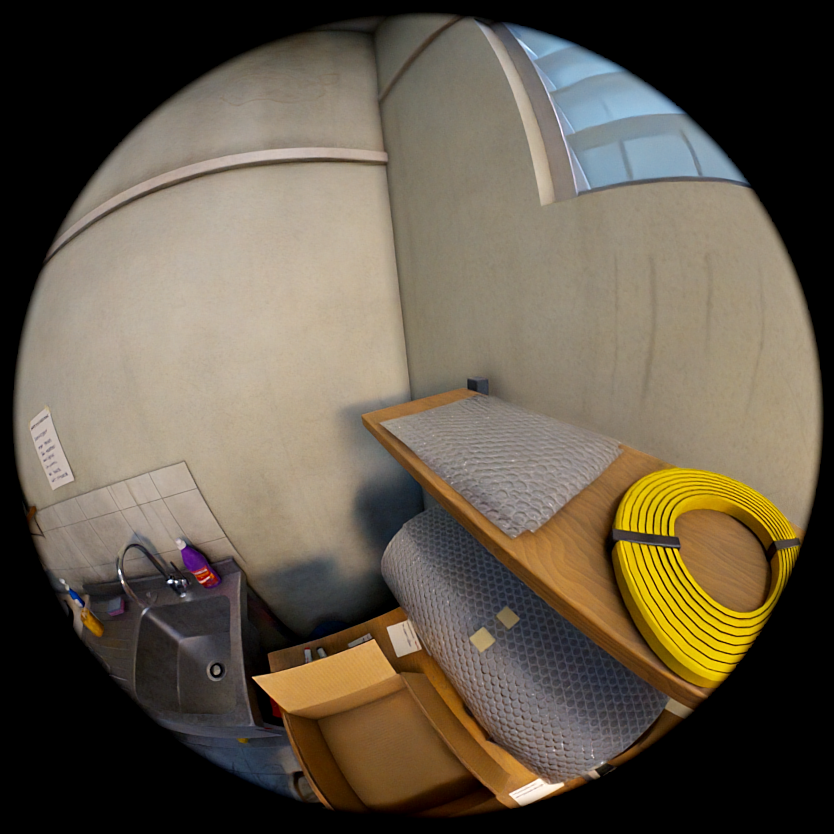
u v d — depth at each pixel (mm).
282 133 367
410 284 637
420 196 472
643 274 186
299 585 822
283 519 725
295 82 276
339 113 402
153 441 465
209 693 317
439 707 295
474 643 217
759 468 102
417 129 375
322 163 463
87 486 338
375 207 582
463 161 328
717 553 79
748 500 86
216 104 201
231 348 529
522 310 362
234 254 457
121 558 309
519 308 366
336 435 742
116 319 329
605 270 225
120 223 235
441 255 488
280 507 710
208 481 575
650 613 67
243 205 417
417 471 243
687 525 112
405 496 939
